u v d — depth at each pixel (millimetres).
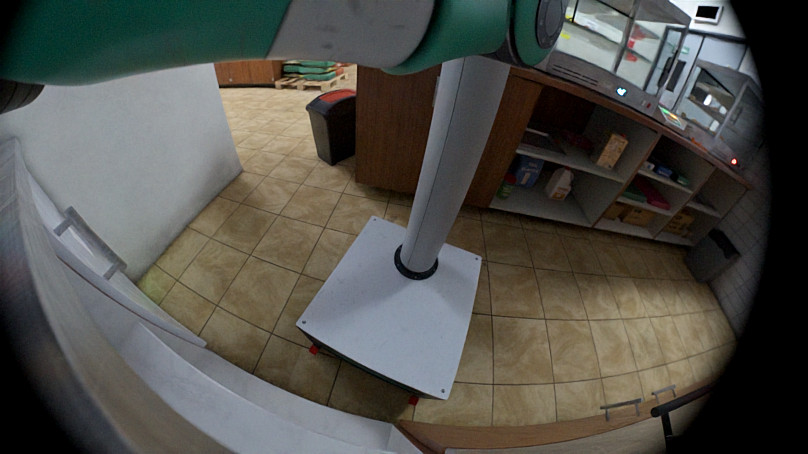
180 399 222
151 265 850
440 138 397
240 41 73
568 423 310
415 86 938
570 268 986
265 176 1519
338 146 1607
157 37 52
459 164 404
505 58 152
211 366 507
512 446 177
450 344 506
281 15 69
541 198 1334
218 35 65
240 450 186
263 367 623
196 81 973
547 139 1172
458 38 109
